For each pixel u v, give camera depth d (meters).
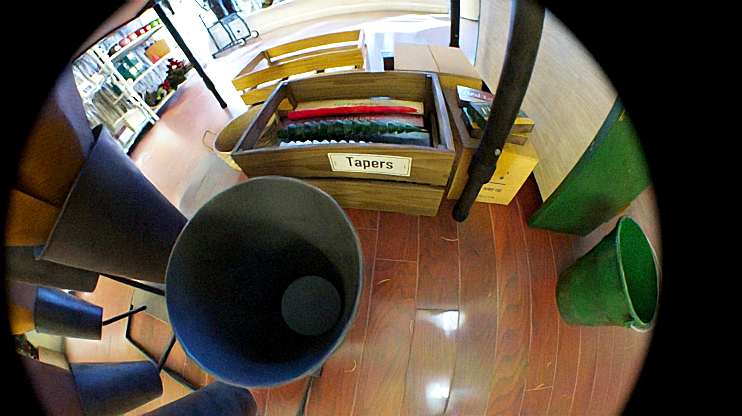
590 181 0.170
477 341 0.309
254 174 0.385
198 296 0.148
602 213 0.205
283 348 0.196
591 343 0.219
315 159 0.319
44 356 0.398
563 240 0.312
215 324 0.153
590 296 0.180
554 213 0.278
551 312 0.280
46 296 0.183
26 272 0.089
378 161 0.294
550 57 0.131
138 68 0.782
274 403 0.347
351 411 0.317
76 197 0.072
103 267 0.123
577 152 0.166
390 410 0.304
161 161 0.800
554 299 0.285
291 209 0.165
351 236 0.120
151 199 0.155
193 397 0.201
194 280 0.147
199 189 0.608
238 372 0.113
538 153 0.278
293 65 0.446
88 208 0.085
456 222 0.390
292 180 0.133
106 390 0.189
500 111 0.159
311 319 0.290
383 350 0.344
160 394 0.308
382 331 0.356
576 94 0.119
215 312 0.162
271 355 0.165
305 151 0.305
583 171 0.165
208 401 0.204
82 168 0.070
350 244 0.129
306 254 0.245
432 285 0.362
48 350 0.467
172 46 1.152
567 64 0.102
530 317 0.292
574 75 0.101
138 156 0.985
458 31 0.354
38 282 0.116
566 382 0.217
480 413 0.260
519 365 0.270
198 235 0.144
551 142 0.228
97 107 0.760
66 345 0.636
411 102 0.386
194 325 0.129
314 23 1.327
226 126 0.558
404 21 0.981
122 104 0.978
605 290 0.144
